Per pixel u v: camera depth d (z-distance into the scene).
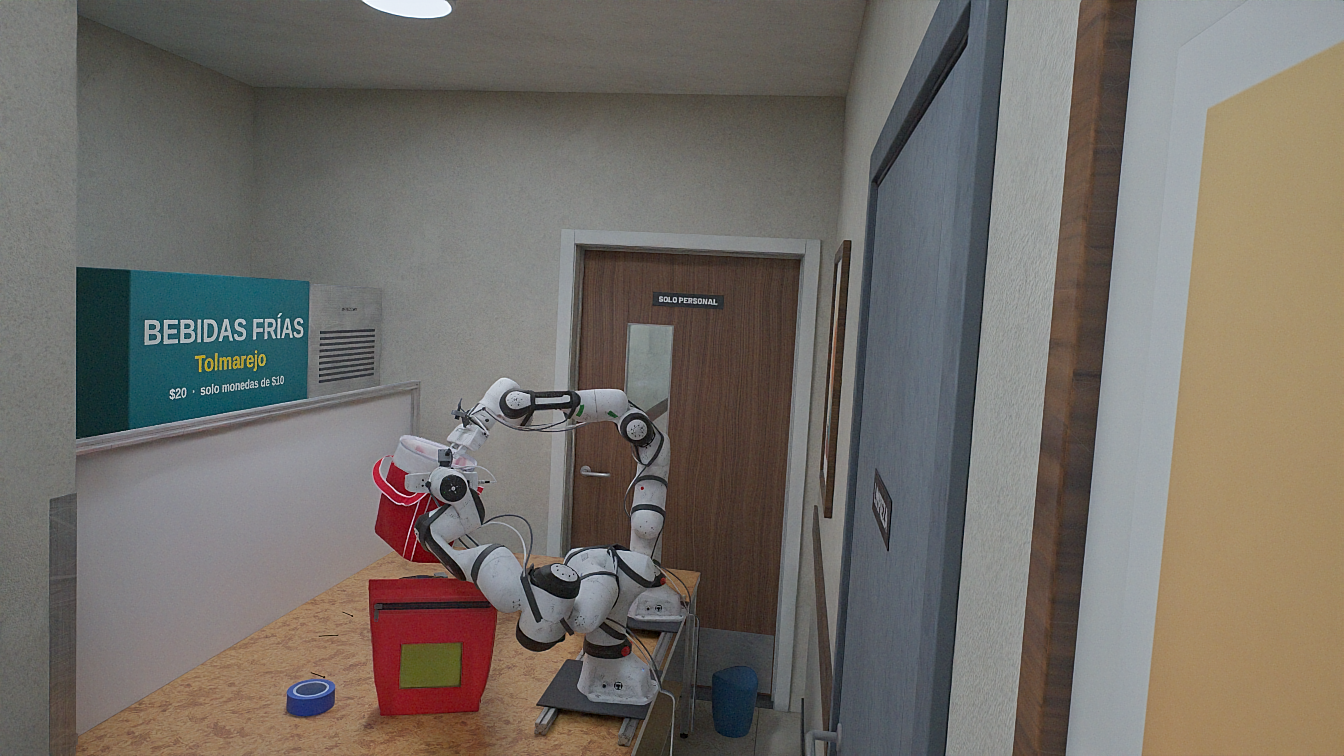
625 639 2.327
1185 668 0.250
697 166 3.728
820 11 2.608
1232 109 0.244
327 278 4.042
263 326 2.961
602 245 3.815
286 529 2.791
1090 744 0.322
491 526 3.993
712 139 3.710
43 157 1.293
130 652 2.153
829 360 3.029
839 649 1.682
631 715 2.186
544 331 3.889
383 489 2.556
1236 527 0.227
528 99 3.829
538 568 2.026
